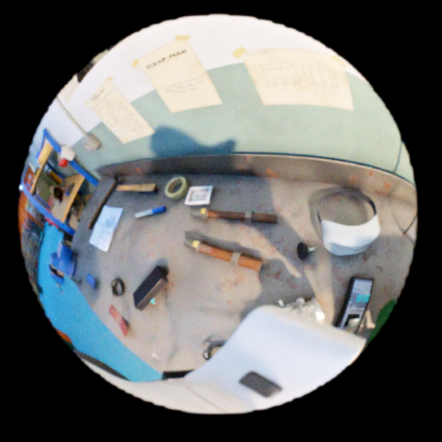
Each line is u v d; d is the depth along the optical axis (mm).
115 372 86
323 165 379
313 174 423
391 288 215
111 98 408
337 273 325
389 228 291
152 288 436
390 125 164
